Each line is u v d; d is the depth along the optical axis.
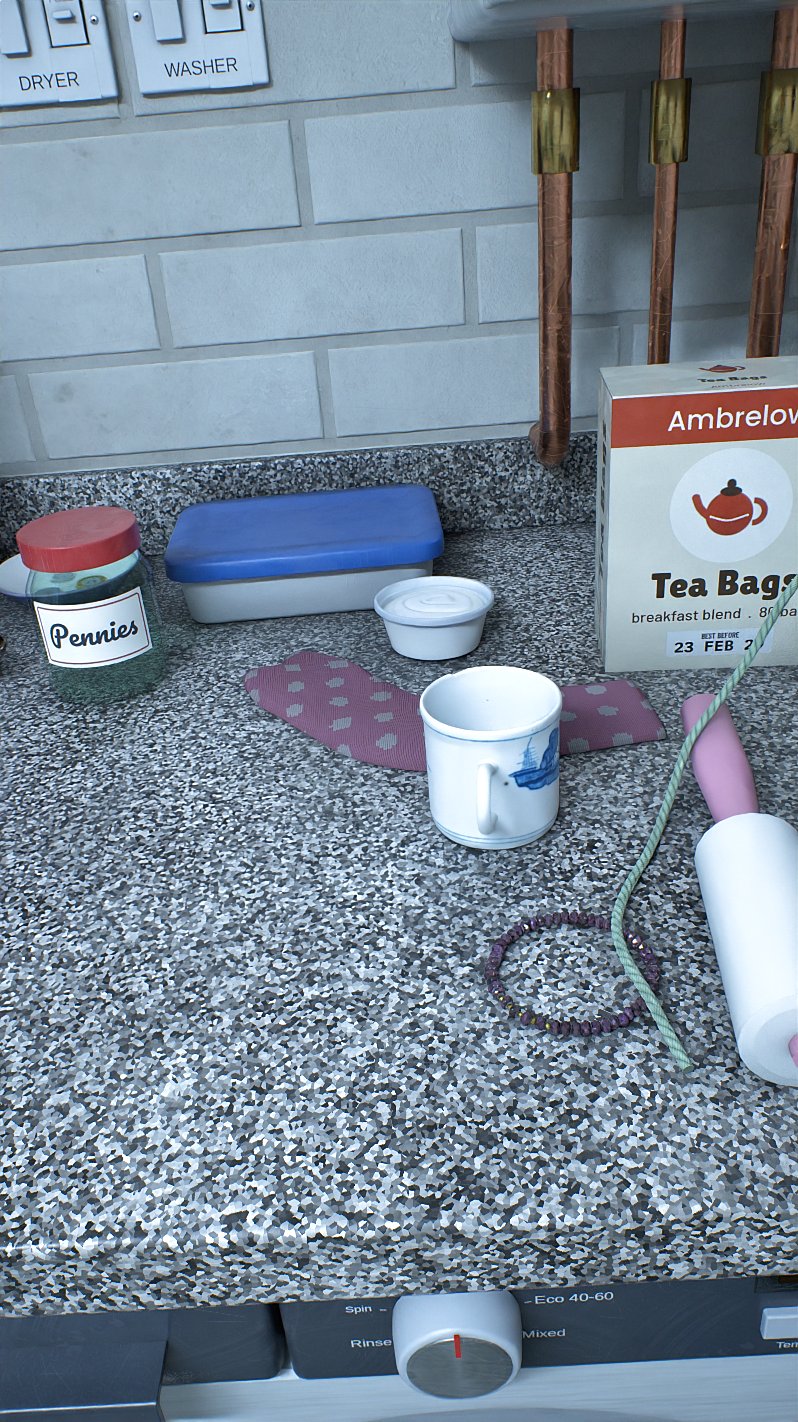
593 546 0.807
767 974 0.361
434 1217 0.337
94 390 0.807
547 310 0.705
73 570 0.604
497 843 0.492
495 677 0.517
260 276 0.768
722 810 0.464
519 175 0.737
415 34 0.696
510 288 0.773
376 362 0.798
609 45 0.700
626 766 0.548
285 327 0.785
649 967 0.419
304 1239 0.337
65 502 0.836
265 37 0.696
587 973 0.424
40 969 0.450
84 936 0.466
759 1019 0.354
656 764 0.547
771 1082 0.372
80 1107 0.385
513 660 0.658
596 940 0.439
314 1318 0.438
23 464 0.836
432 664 0.661
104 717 0.635
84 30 0.687
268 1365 0.456
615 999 0.411
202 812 0.541
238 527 0.763
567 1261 0.344
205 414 0.816
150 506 0.838
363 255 0.761
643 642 0.625
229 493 0.833
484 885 0.475
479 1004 0.414
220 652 0.699
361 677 0.641
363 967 0.436
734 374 0.575
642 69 0.707
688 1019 0.399
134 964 0.448
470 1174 0.349
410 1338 0.413
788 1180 0.339
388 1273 0.346
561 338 0.711
